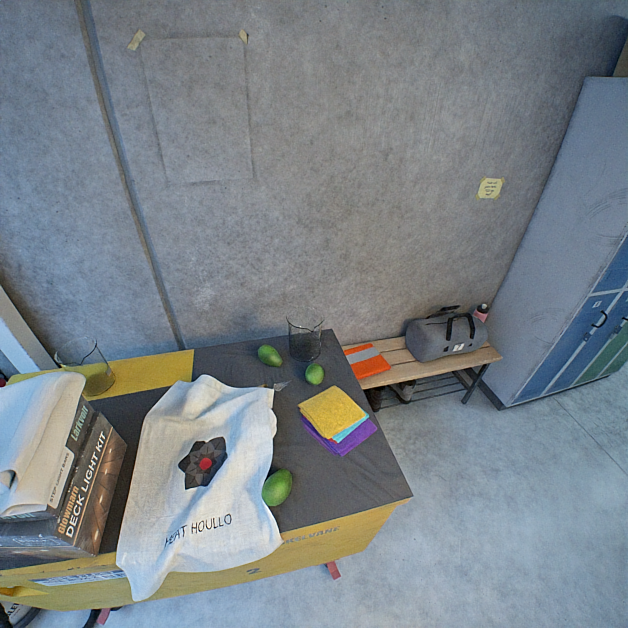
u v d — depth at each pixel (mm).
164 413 724
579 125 1042
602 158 990
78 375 526
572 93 1001
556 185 1209
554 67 925
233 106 838
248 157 943
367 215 1178
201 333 1363
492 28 816
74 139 781
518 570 1100
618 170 944
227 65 766
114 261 1051
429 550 1191
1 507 349
